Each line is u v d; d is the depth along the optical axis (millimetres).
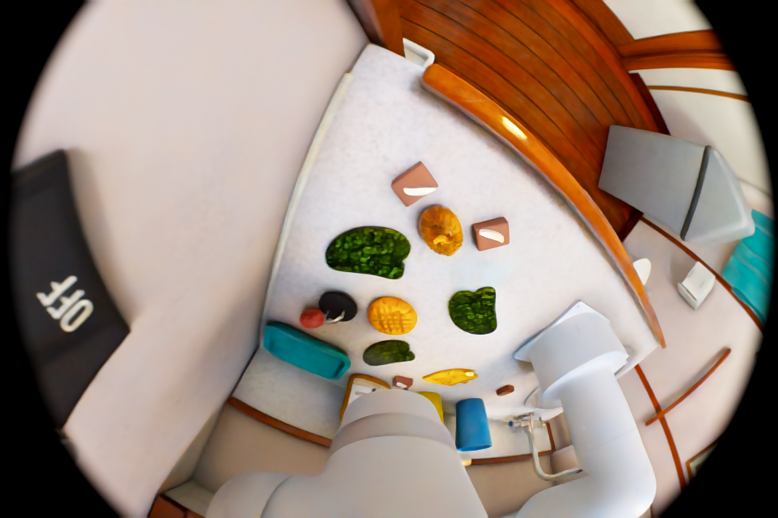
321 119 152
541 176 143
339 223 198
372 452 68
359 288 233
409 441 75
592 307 217
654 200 485
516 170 156
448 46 701
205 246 90
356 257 206
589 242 175
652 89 441
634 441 67
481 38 658
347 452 72
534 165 129
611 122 693
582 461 98
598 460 81
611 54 505
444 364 293
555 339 216
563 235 176
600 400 129
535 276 202
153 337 61
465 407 343
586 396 146
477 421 307
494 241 175
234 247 124
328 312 234
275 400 280
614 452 74
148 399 54
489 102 111
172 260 66
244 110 70
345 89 139
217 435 186
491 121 117
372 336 273
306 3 53
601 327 189
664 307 518
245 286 173
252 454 194
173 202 56
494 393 343
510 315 232
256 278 195
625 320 226
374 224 194
